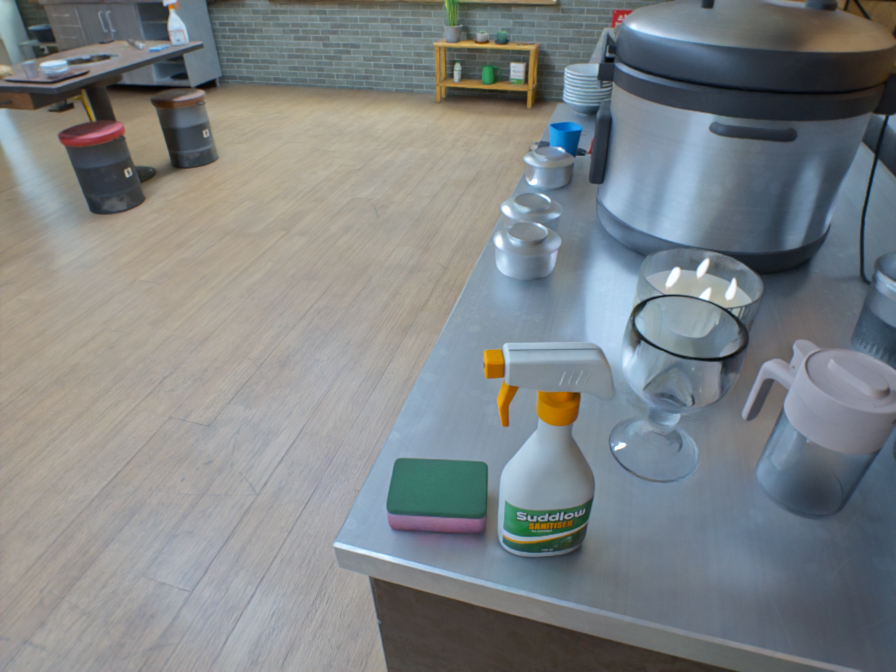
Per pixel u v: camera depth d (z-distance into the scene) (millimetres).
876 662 436
